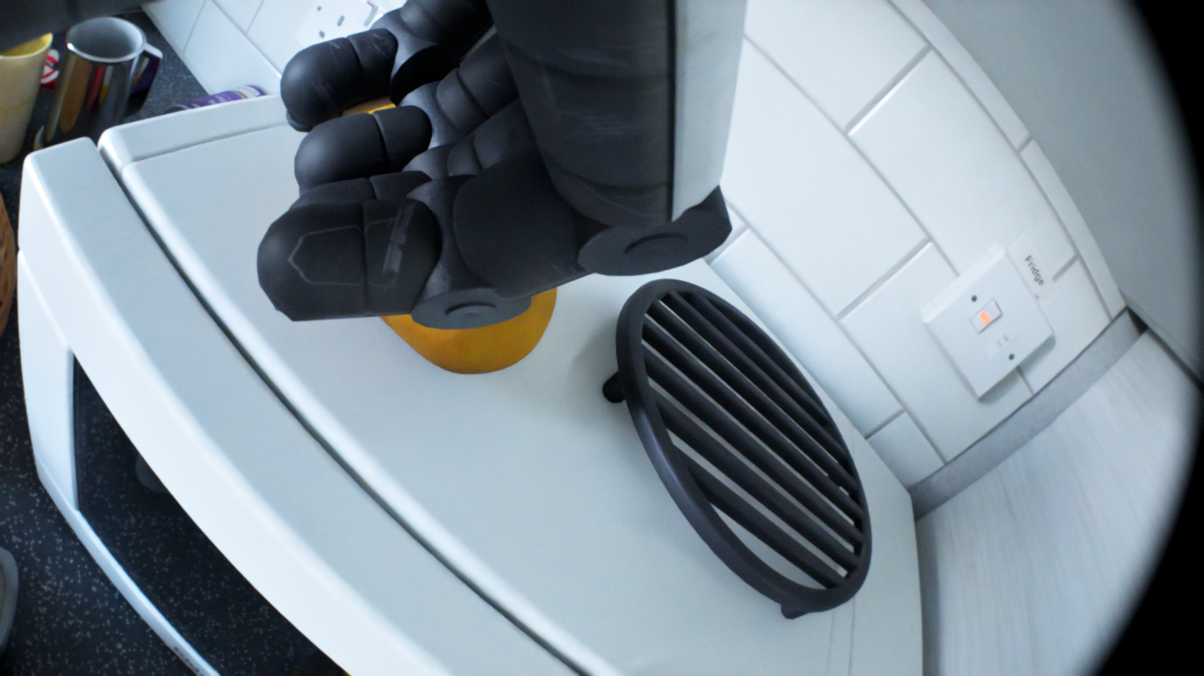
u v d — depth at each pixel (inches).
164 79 22.04
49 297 5.57
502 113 4.03
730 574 8.18
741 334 12.34
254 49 21.86
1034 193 12.98
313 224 3.09
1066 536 10.01
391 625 4.88
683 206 2.54
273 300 3.16
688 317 11.41
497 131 3.96
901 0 12.91
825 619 8.84
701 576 7.77
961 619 11.42
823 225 16.18
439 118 4.84
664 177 2.23
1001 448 15.94
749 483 8.88
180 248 5.95
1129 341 12.64
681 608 7.12
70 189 5.23
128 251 5.44
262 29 21.36
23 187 5.13
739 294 17.90
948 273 14.98
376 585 5.07
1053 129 10.26
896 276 15.72
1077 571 8.79
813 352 17.53
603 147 2.03
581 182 2.38
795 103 15.31
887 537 12.65
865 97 14.42
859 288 16.32
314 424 5.91
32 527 9.40
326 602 4.98
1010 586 10.70
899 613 10.65
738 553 7.43
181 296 5.63
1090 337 13.19
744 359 11.61
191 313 5.60
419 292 3.28
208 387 5.24
